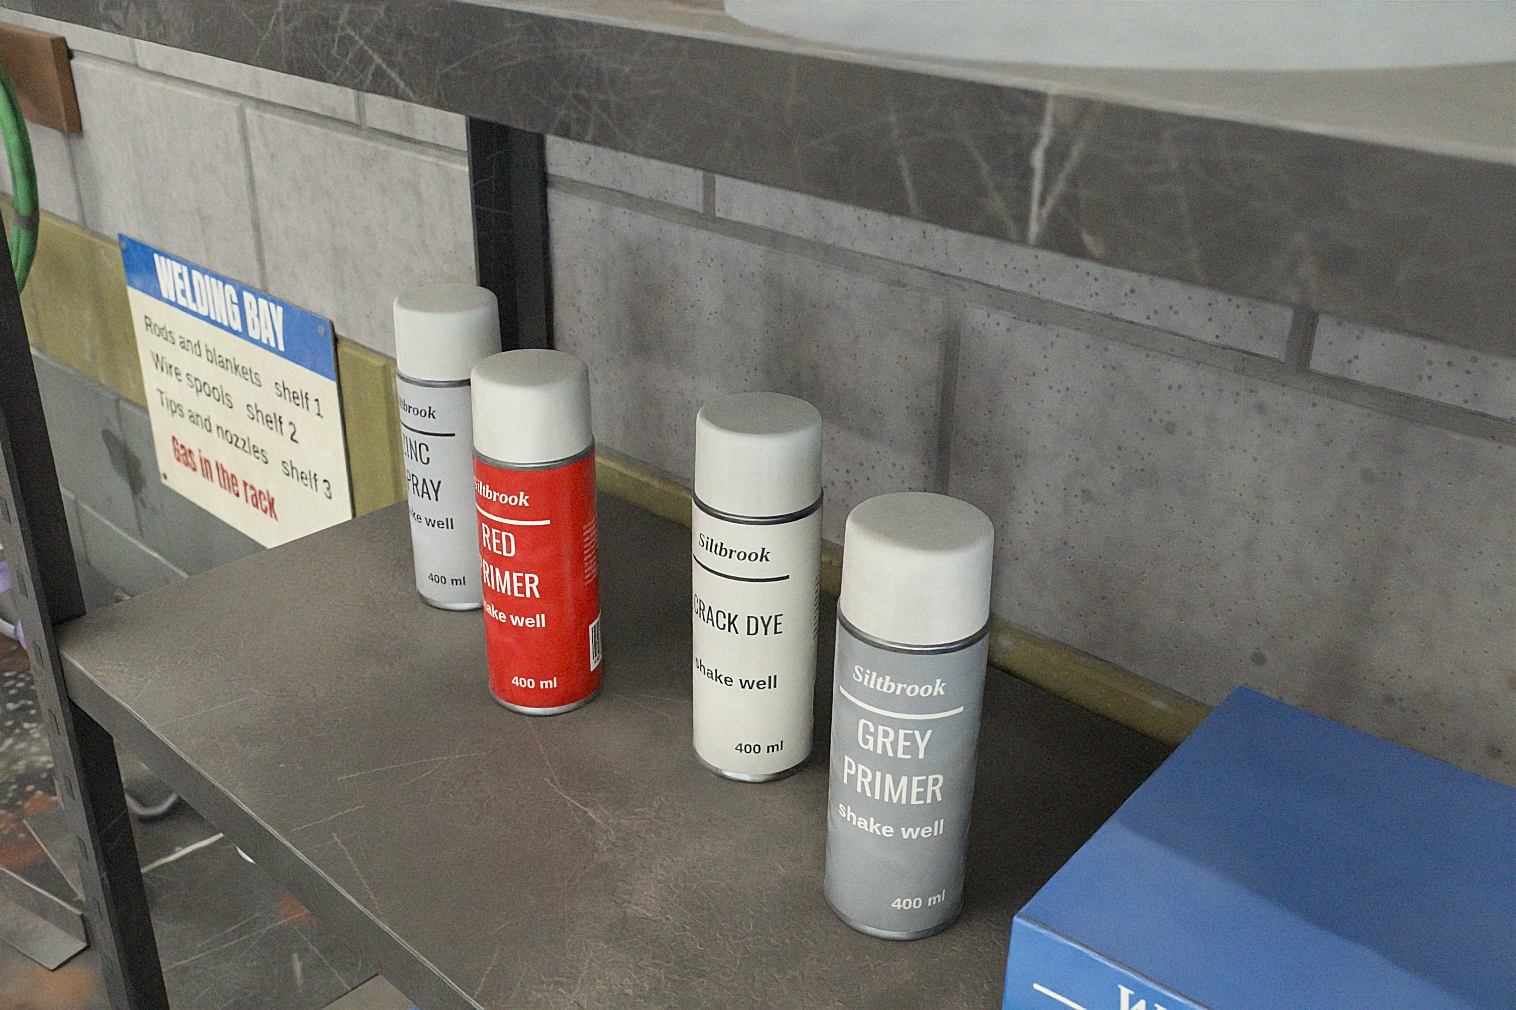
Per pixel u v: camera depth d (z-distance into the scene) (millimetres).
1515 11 347
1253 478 734
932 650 599
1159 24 336
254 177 1347
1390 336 664
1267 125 270
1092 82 300
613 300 1041
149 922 1038
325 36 478
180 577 1777
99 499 1889
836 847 667
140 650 888
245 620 922
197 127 1392
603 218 1021
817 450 712
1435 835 552
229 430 1539
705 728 773
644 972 648
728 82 360
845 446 925
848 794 647
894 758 624
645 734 814
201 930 1348
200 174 1417
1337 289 270
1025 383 813
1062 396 799
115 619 921
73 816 956
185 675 863
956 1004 633
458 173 1124
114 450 1794
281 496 1502
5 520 860
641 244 1002
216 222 1425
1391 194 258
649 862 715
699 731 780
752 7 394
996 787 773
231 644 895
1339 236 267
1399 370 666
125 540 1870
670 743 806
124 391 1720
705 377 998
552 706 826
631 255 1013
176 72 1389
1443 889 524
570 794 763
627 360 1051
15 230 1559
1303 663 746
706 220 955
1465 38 335
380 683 858
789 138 352
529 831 736
